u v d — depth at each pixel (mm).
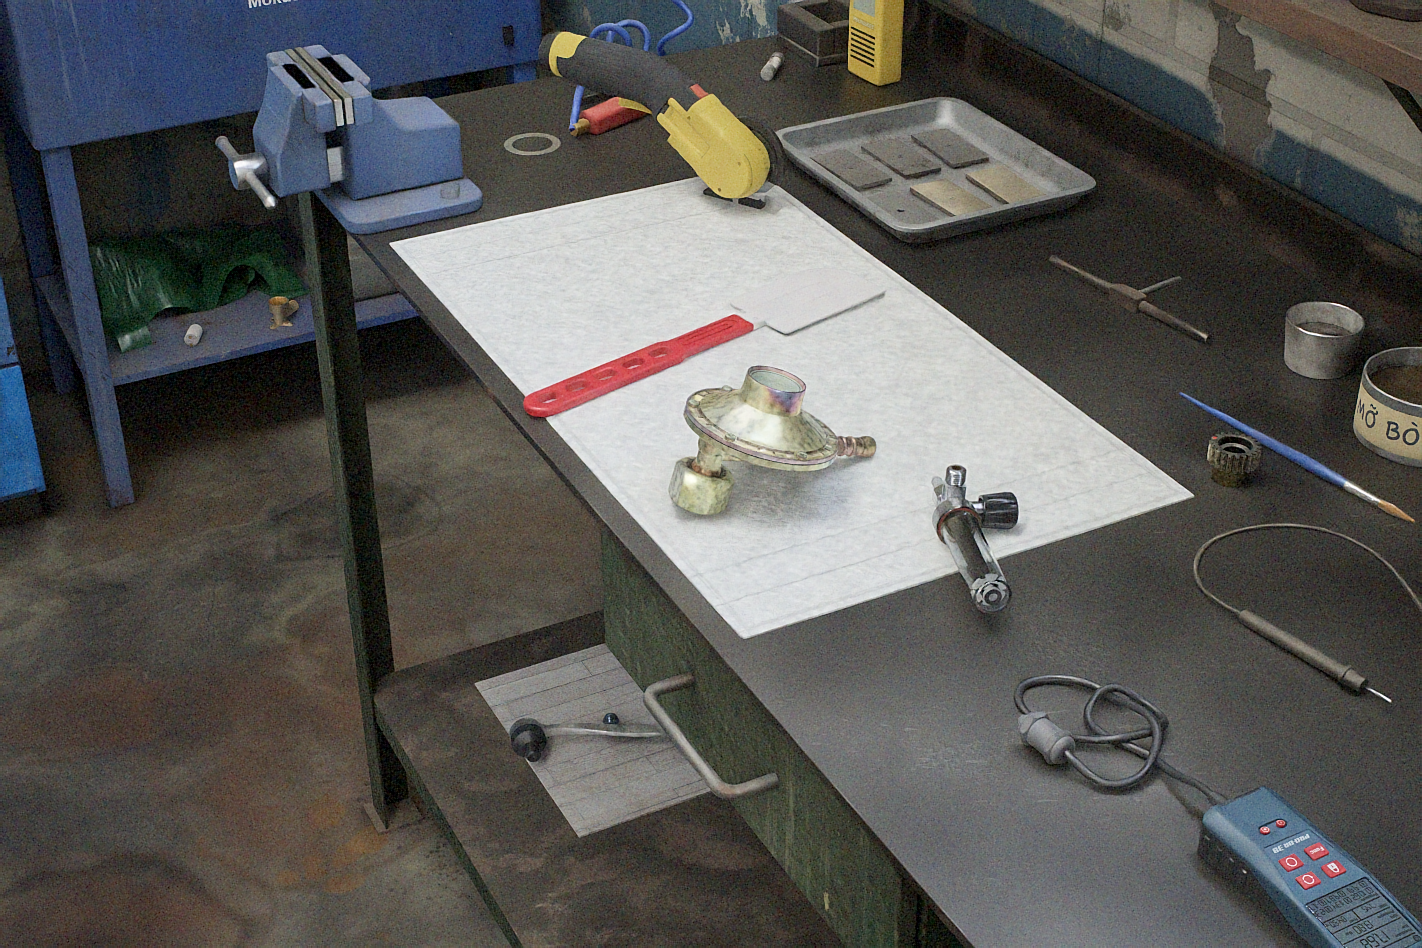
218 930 2296
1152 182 1876
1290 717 1216
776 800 1308
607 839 2128
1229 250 1763
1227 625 1296
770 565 1353
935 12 2133
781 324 1632
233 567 2914
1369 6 1418
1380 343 1617
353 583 2253
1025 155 1904
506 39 2961
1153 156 1865
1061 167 1861
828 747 1195
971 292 1697
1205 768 1177
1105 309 1669
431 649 2745
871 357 1597
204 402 3319
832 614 1309
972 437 1492
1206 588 1331
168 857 2399
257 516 3028
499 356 1602
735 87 2097
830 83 2105
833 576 1341
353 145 1797
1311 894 1055
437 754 2247
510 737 2235
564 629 2444
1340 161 1679
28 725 2610
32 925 2304
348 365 2152
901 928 1194
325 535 2983
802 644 1281
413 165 1834
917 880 1100
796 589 1329
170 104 2779
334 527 3001
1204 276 1720
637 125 2011
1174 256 1753
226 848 2412
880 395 1546
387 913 2318
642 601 1439
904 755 1189
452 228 1809
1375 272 1644
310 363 3430
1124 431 1502
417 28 2895
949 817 1143
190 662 2723
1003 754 1189
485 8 2930
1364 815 1142
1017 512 1372
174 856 2400
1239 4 1490
